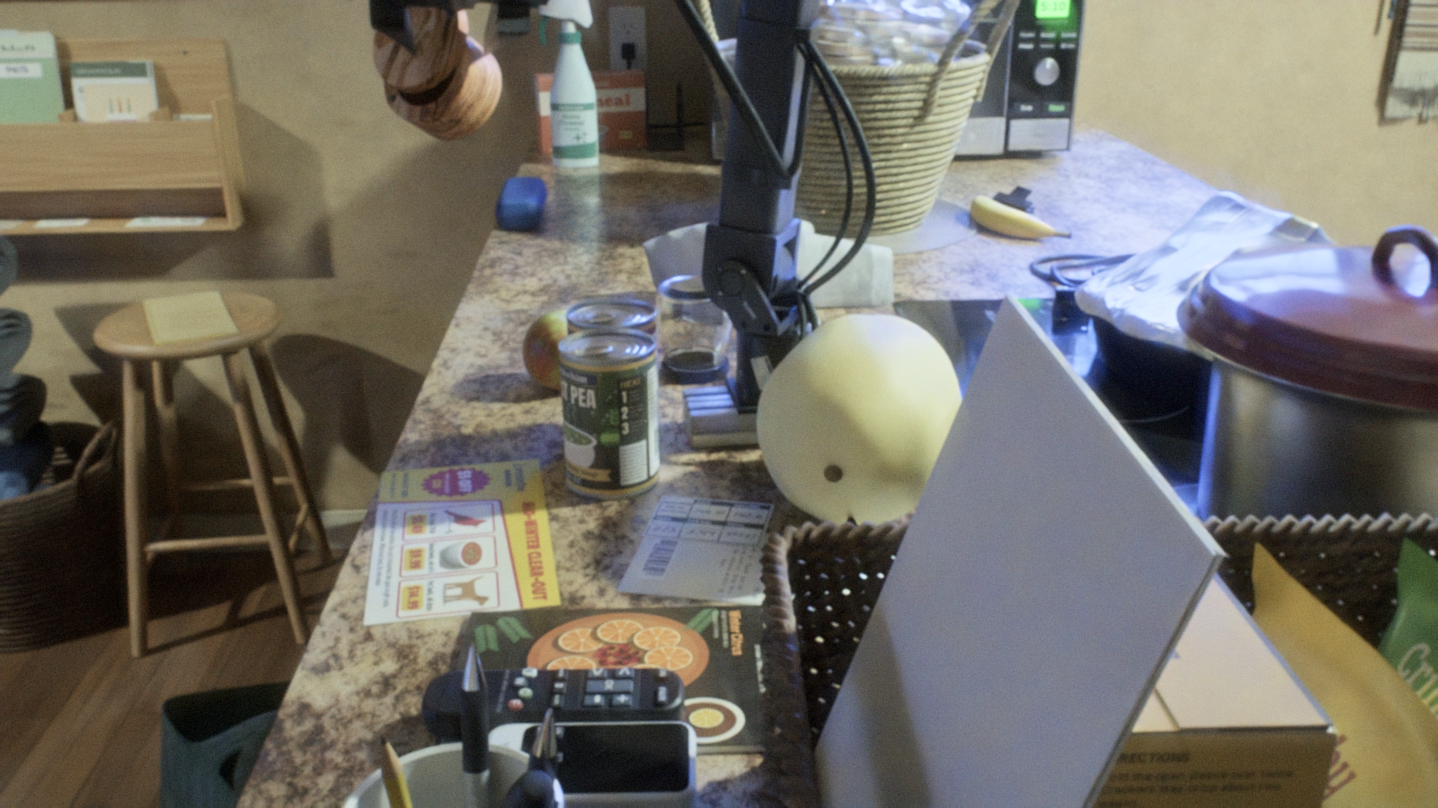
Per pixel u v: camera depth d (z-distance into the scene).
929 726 0.454
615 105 2.162
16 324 2.384
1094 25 2.421
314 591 2.586
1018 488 0.435
